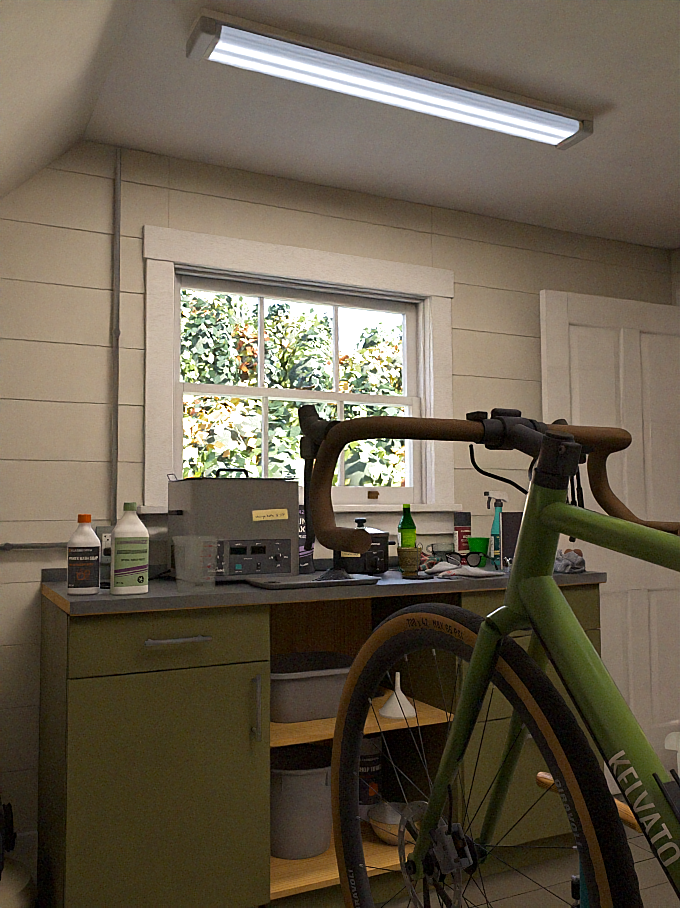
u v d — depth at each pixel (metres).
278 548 2.390
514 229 3.359
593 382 3.278
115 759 1.982
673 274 3.740
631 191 3.054
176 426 2.723
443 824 1.082
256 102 2.366
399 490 3.093
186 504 2.330
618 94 2.333
